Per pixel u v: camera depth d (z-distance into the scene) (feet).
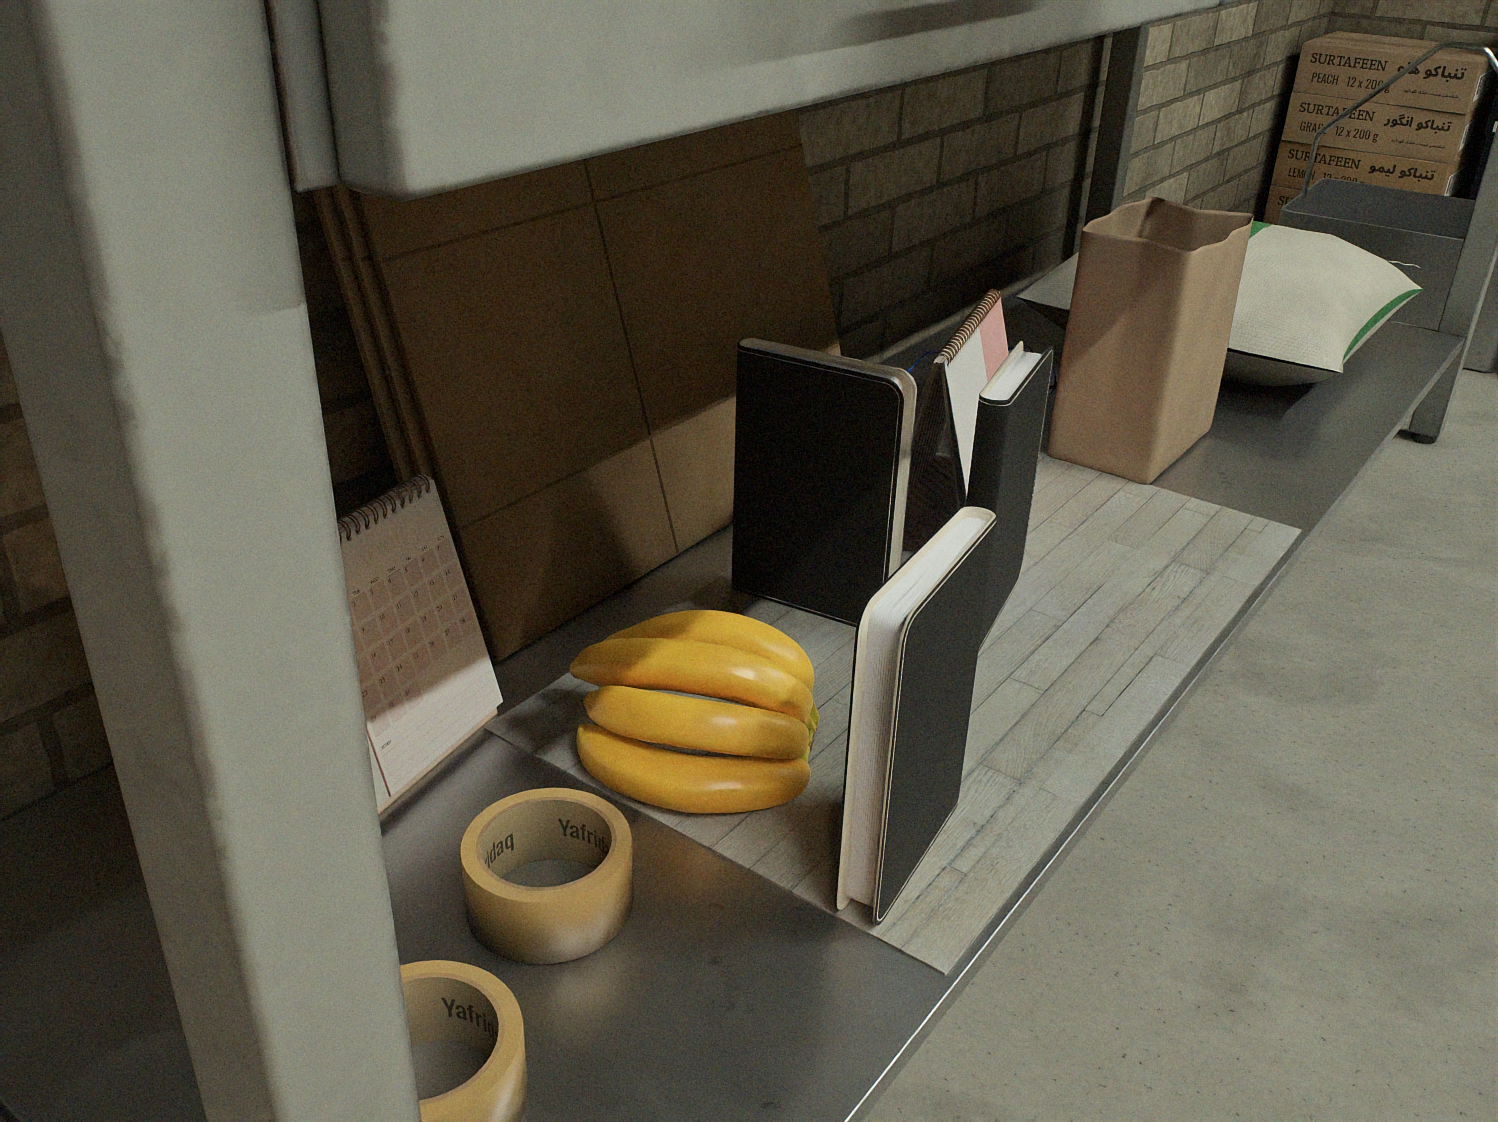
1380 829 3.680
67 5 0.641
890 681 2.310
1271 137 9.095
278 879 0.939
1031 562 3.867
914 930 2.564
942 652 2.454
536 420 3.390
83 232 0.687
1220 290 4.280
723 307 3.950
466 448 3.217
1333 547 5.141
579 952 2.476
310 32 0.752
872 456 3.273
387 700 2.796
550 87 0.831
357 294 3.025
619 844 2.532
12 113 0.680
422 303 3.096
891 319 5.451
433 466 3.184
